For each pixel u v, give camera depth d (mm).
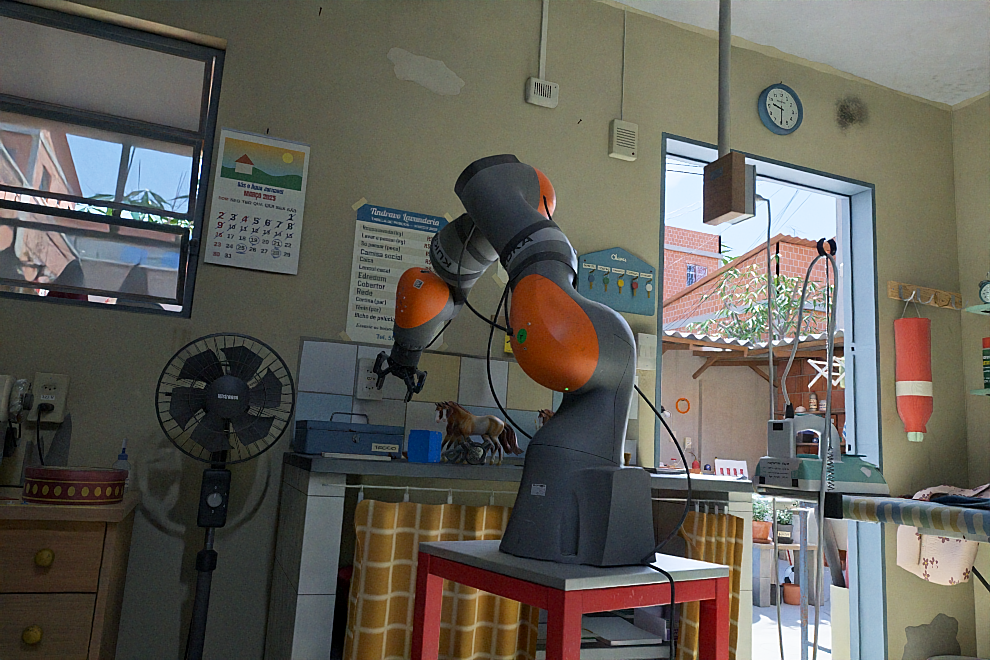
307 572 1522
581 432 1223
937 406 2983
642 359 2460
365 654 1506
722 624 1193
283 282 2098
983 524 956
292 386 1740
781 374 8728
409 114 2310
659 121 2663
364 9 2302
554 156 2483
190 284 2068
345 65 2255
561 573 1040
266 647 1922
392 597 1552
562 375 1223
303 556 1524
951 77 3014
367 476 2112
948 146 3221
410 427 2171
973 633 2888
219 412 1626
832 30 2750
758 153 2816
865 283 2983
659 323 2545
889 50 2855
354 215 2202
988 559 2883
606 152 2561
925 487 2901
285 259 2093
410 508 1583
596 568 1108
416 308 1754
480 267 1646
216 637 1914
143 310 2015
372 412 2136
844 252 3103
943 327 3058
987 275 2939
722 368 8574
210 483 1717
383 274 2205
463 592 1585
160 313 2030
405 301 1762
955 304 3075
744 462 6311
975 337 3036
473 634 1598
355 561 1509
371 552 1529
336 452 1826
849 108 3030
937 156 3186
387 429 1885
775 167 2863
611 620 1978
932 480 2919
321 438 1816
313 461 1520
